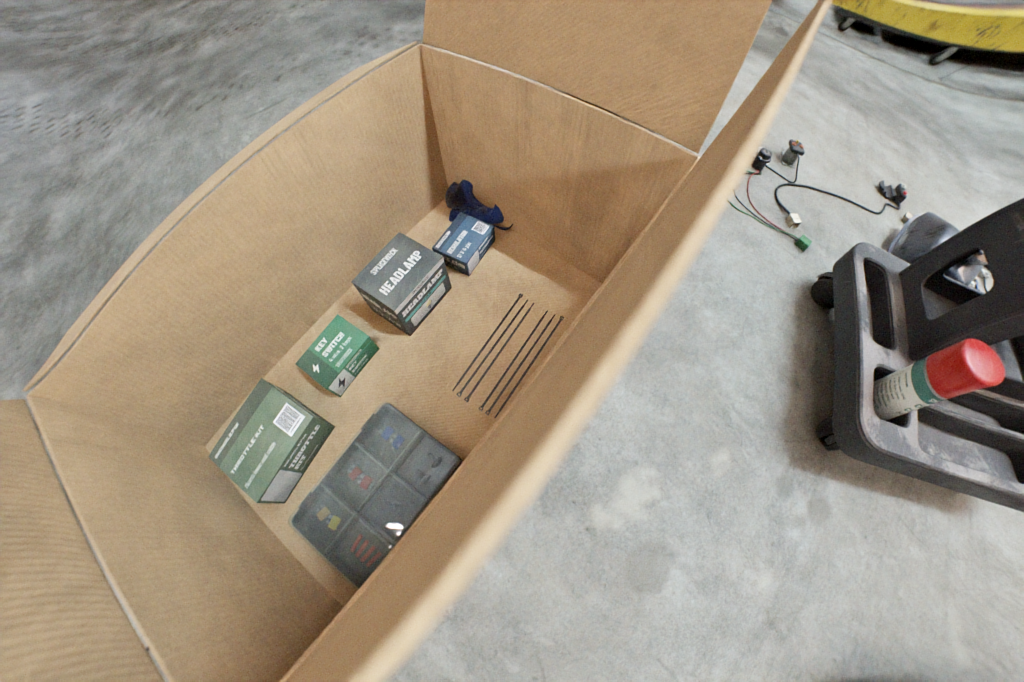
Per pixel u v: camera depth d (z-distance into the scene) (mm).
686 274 645
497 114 474
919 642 382
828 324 602
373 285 532
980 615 393
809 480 497
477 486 84
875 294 509
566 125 421
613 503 500
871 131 856
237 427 470
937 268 400
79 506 218
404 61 446
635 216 467
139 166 843
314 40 1050
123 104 1029
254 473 446
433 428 539
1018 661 375
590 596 451
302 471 506
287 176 415
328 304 613
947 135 878
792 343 589
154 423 417
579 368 72
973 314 331
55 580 179
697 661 405
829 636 396
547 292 625
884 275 493
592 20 324
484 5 371
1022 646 381
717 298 625
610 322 79
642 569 462
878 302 497
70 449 252
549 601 450
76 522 210
